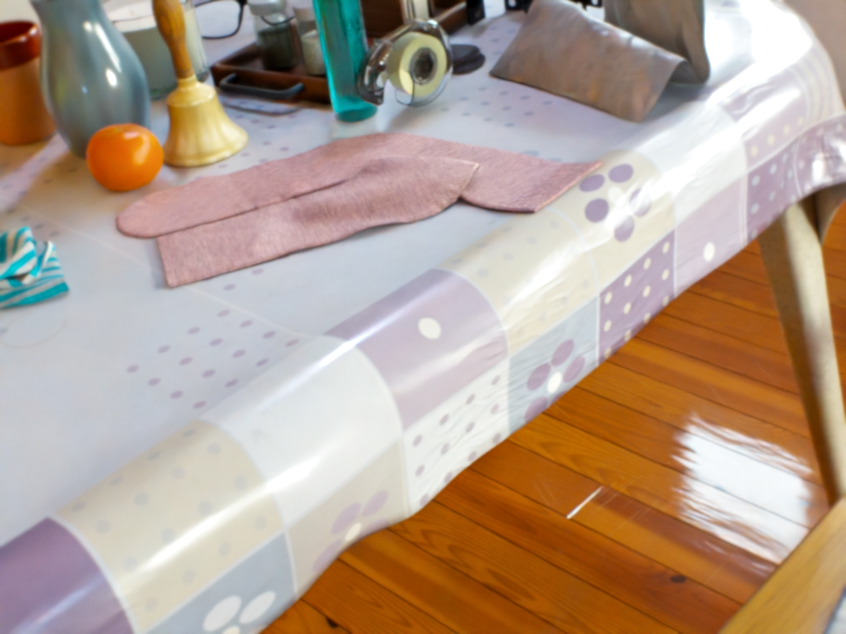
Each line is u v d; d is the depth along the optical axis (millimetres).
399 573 1659
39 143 1168
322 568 754
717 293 2137
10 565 628
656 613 1530
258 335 805
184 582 664
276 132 1102
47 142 1167
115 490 669
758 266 2193
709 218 972
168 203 998
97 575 634
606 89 1028
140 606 647
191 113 1054
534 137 1009
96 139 1017
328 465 719
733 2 1199
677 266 953
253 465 693
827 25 2425
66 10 1036
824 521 999
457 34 1257
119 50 1071
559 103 1063
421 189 928
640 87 1002
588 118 1025
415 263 853
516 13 1285
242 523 684
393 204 923
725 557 1594
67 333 845
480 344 795
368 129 1077
